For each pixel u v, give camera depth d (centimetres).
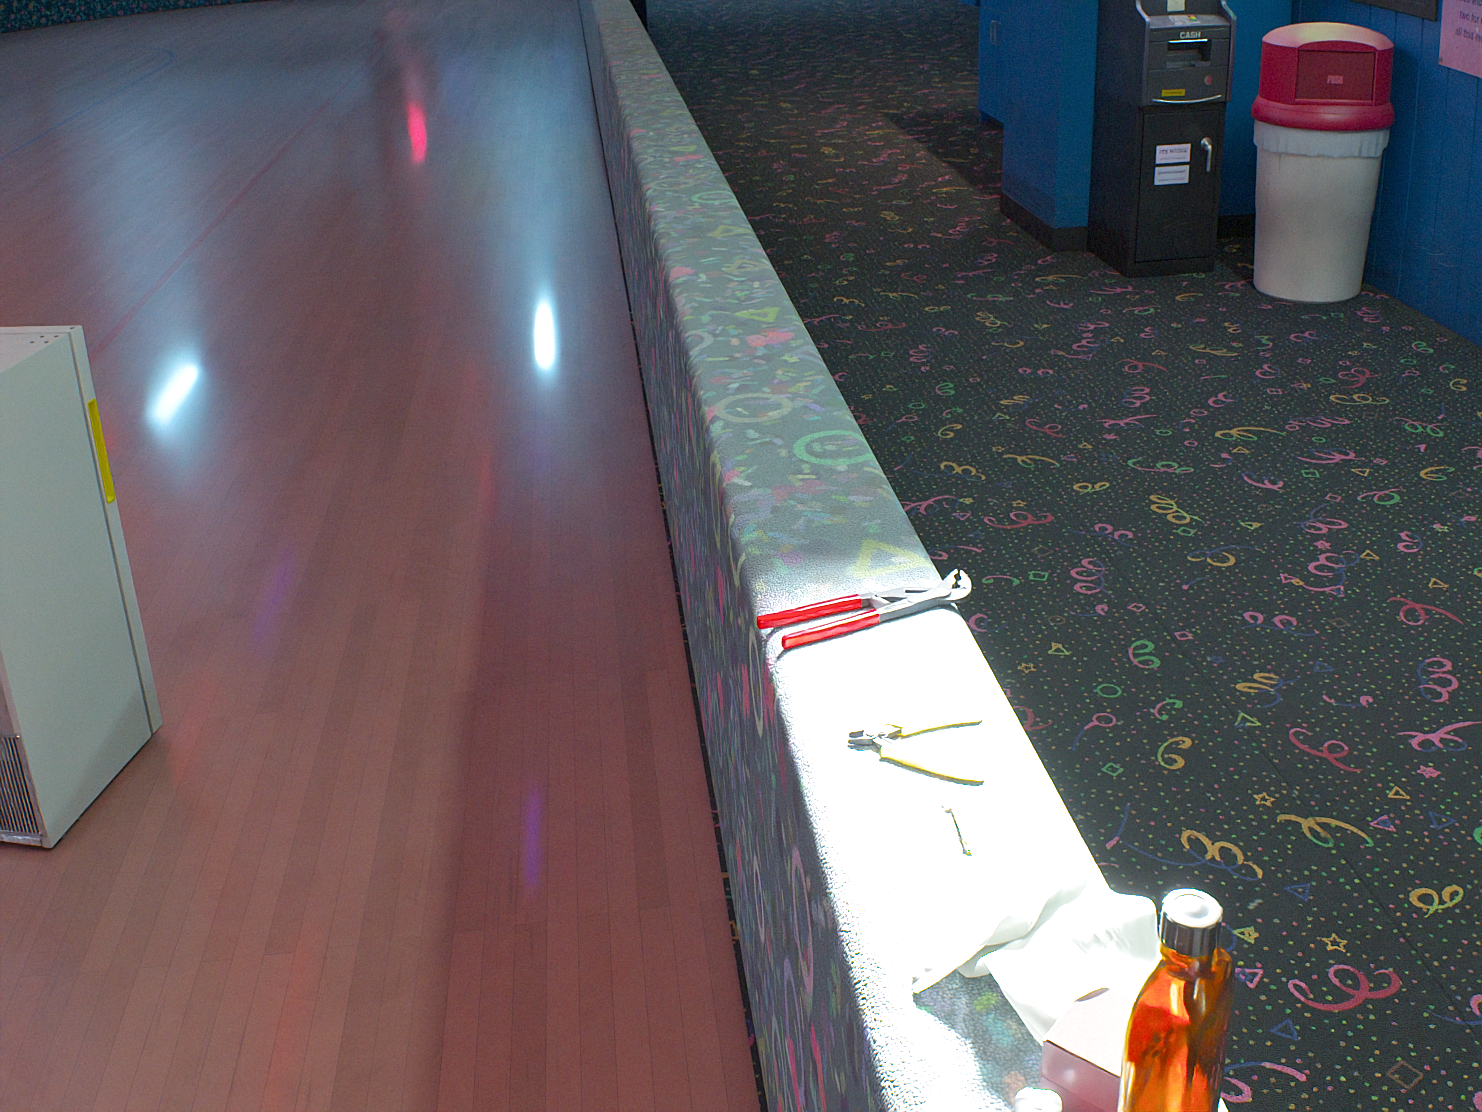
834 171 840.0
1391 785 279.8
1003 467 431.8
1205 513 396.0
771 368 226.5
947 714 132.1
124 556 303.2
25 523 269.5
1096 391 486.9
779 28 1527.1
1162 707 309.4
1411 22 533.2
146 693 312.7
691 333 245.8
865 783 124.7
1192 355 515.4
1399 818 270.3
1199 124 587.0
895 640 146.8
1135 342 531.6
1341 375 490.0
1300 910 249.0
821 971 120.9
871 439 457.6
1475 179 503.1
